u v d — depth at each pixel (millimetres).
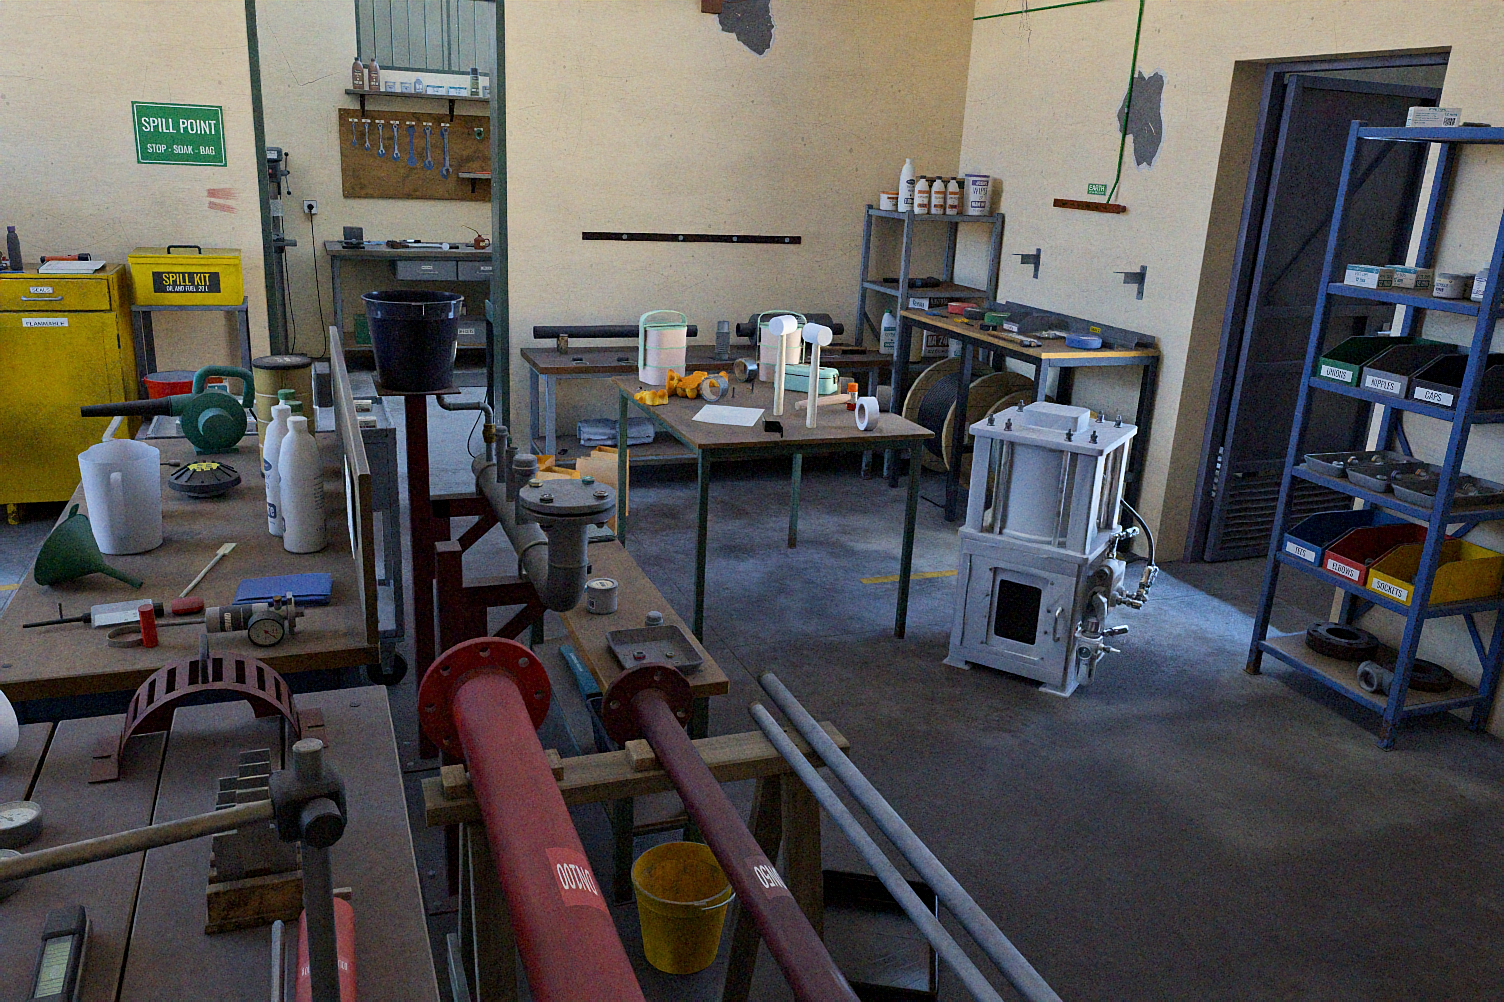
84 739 1590
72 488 4920
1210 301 4827
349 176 8496
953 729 3552
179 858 1342
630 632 2691
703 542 3796
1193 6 4709
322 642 1921
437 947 2490
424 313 2801
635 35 5621
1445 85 3707
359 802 1472
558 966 1250
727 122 5905
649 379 4509
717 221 6040
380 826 1423
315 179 8439
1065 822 3080
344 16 8196
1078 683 3888
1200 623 4479
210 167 5147
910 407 5899
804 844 1941
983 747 3452
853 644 4131
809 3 5874
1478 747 3602
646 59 5673
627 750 1874
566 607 2269
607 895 2689
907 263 5918
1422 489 3547
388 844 1388
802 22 5890
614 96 5671
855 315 6482
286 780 630
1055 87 5587
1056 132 5602
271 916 1235
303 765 626
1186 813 3152
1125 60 5110
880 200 6217
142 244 5142
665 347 4466
